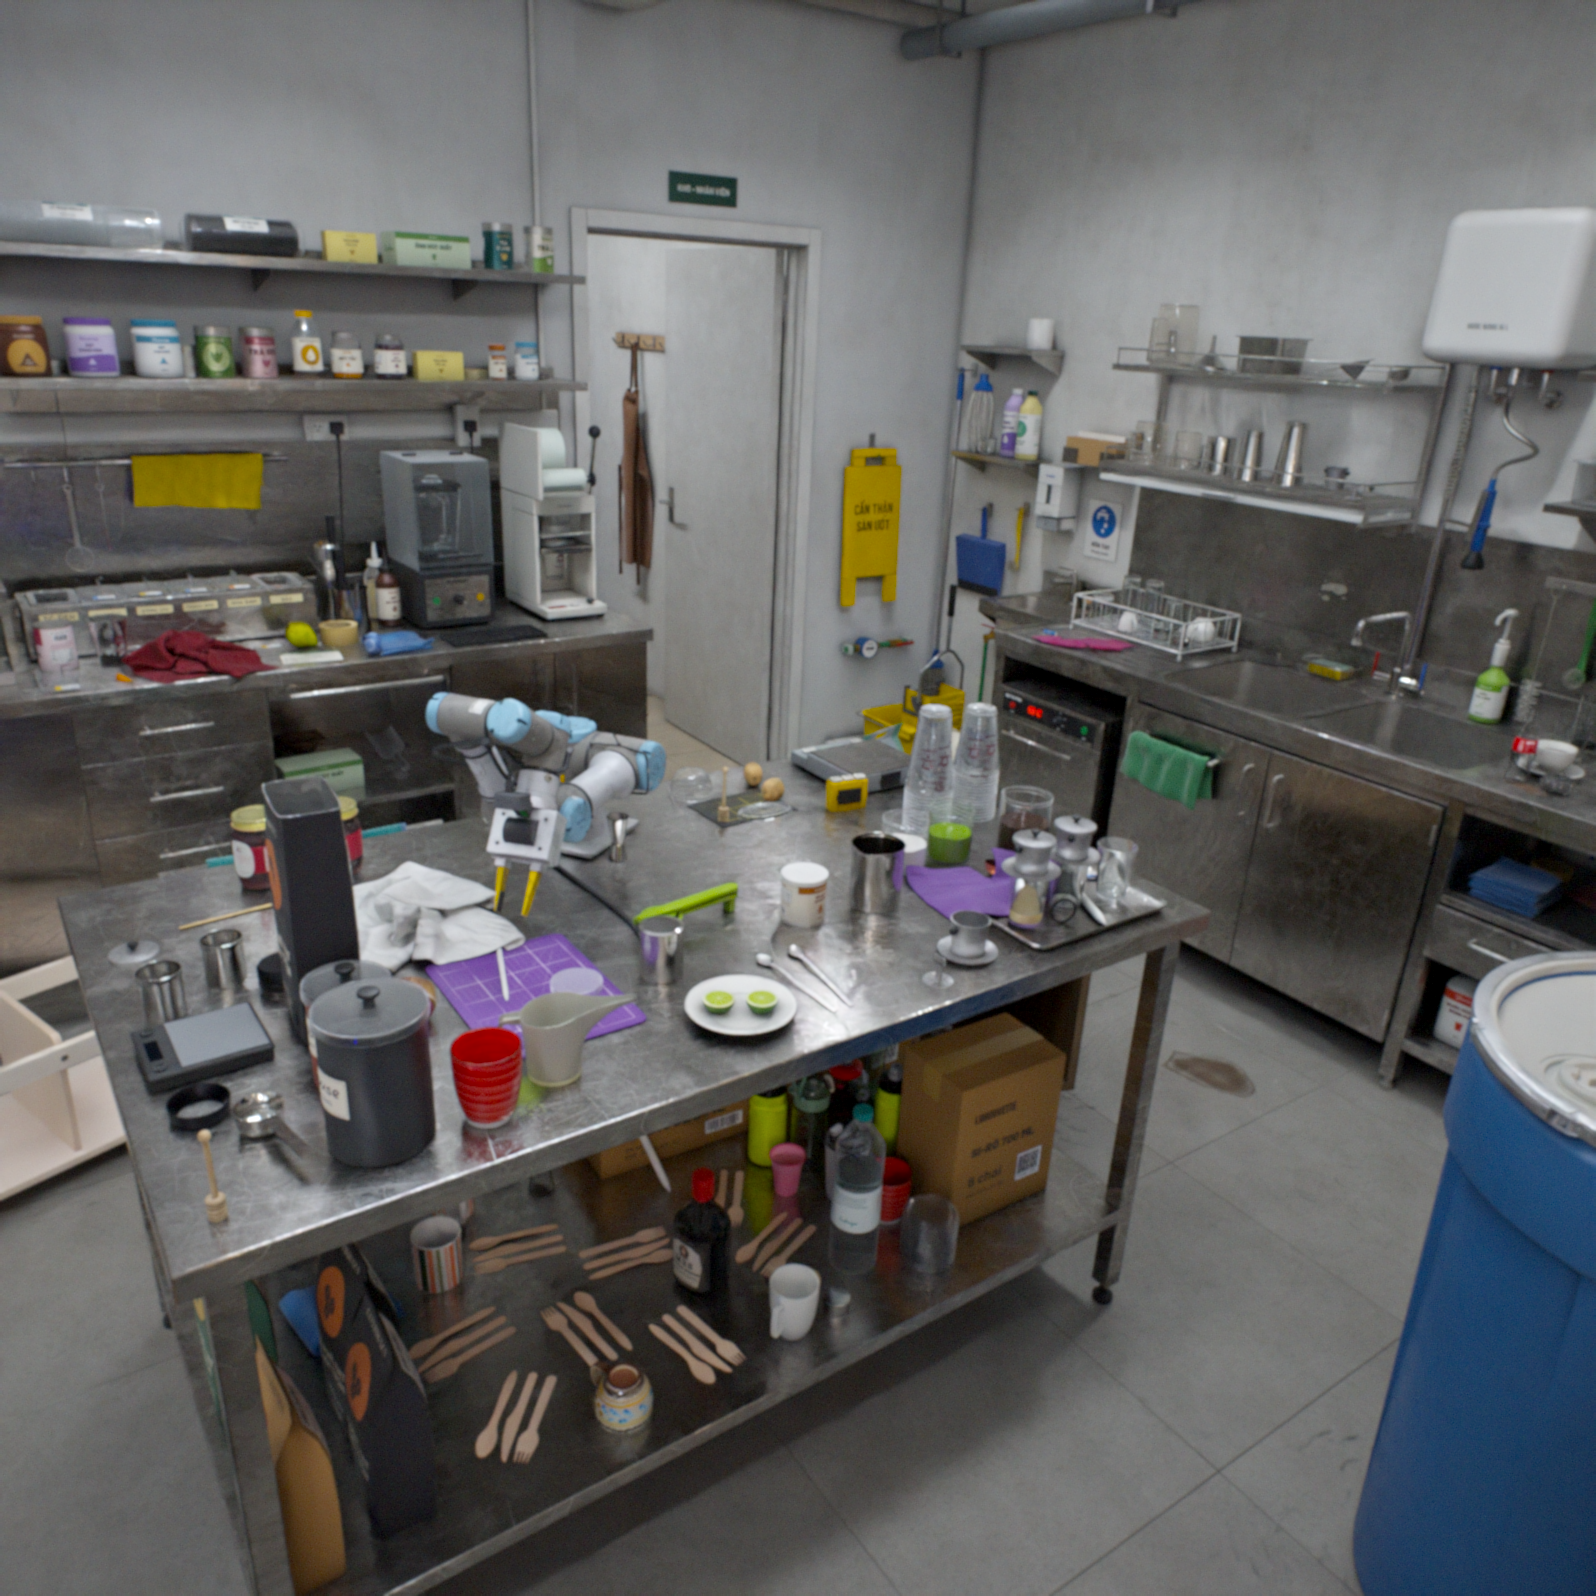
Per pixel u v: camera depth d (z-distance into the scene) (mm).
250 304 3408
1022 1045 2319
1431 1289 1749
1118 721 3750
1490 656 3377
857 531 4810
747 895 2114
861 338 4575
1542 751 2920
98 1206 2598
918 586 5138
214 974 1751
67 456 3279
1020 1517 2017
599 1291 2114
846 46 4156
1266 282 3723
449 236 3451
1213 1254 2609
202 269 3316
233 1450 1396
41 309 3146
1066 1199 2388
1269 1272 2566
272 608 3417
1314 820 3215
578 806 1984
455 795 3619
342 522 3642
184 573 3534
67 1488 1991
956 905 2084
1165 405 4091
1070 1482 2081
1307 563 3776
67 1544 1903
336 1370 1783
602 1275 2145
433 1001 1686
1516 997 1708
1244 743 3349
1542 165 3061
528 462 3638
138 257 3009
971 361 4799
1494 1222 1589
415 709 3781
